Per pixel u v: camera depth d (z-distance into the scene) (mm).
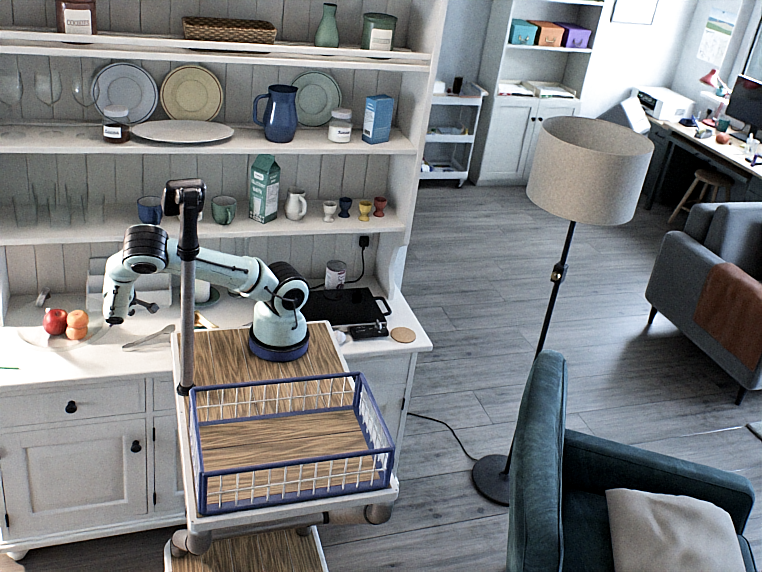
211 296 2613
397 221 2603
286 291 1964
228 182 2539
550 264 4919
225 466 1659
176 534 2155
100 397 2248
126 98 2280
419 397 3503
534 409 2137
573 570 2187
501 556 2744
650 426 3539
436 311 4206
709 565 2062
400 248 2918
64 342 2295
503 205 5706
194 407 1663
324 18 2226
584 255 5109
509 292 4511
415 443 3220
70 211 2350
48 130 2171
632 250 5286
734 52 6005
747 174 5084
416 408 3429
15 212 2297
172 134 2260
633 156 2272
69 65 2204
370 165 2687
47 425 2235
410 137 2503
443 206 5537
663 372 3962
